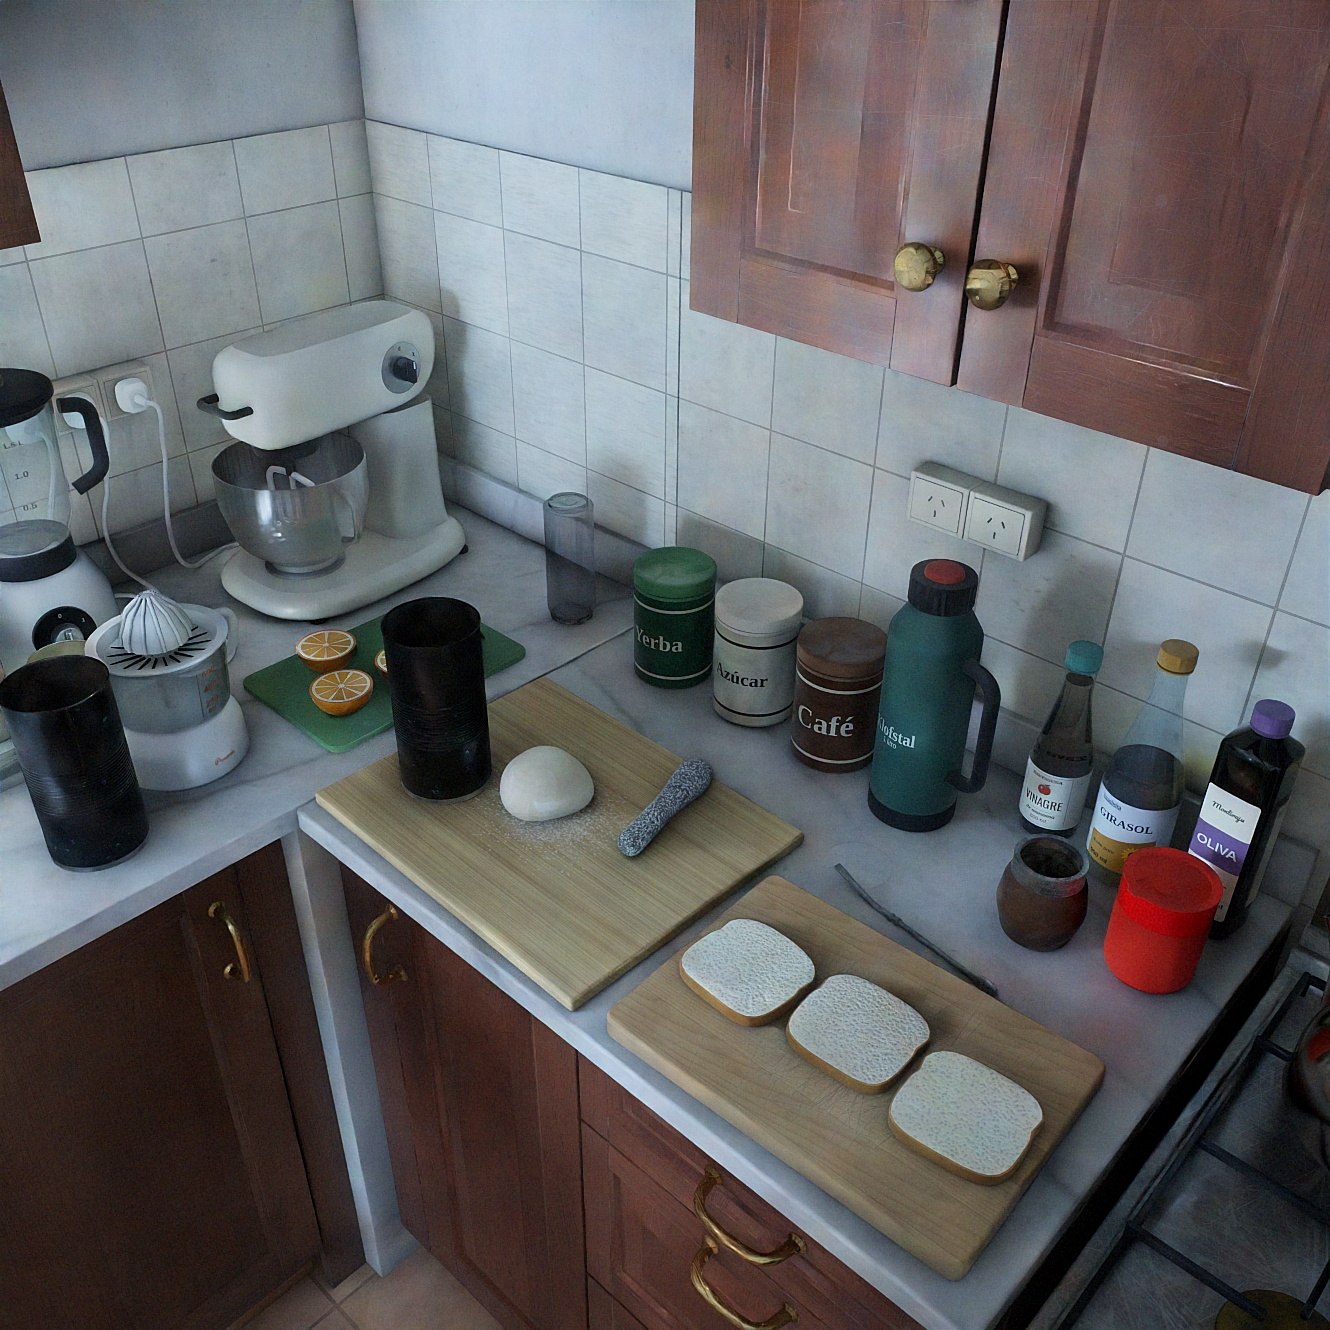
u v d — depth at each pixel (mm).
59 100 1522
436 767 1344
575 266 1637
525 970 1184
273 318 1831
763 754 1479
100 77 1546
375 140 1818
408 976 1460
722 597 1485
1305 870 1248
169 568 1838
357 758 1465
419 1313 1840
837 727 1412
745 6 938
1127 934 1151
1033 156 833
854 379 1404
